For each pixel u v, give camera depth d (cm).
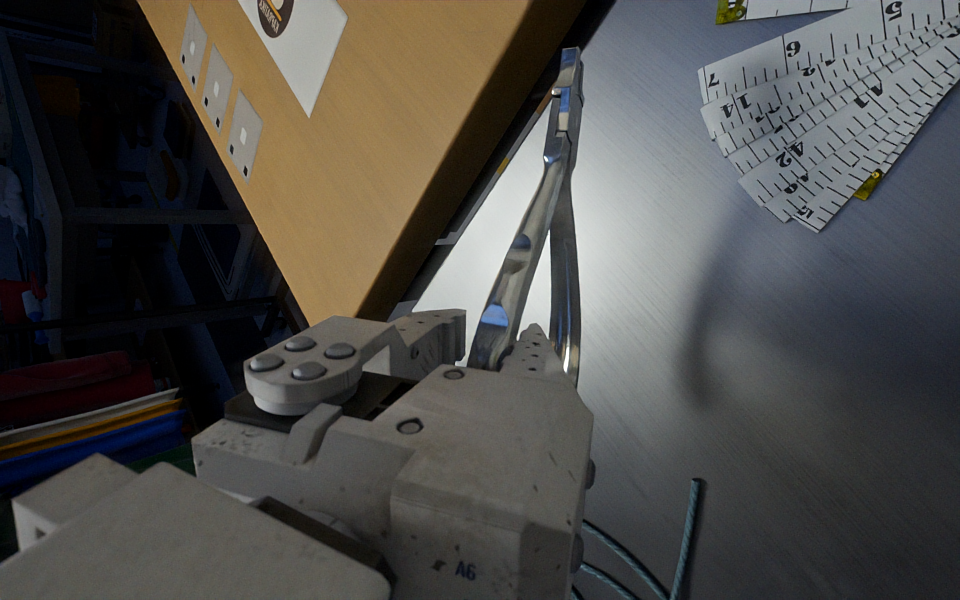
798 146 16.7
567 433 8.3
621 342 22.6
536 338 14.3
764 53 16.6
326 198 38.5
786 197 17.2
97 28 285.7
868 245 16.1
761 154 17.4
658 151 20.4
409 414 8.3
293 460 7.8
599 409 23.8
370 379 10.4
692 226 19.8
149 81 334.3
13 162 191.3
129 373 140.2
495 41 25.4
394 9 30.5
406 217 32.1
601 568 24.8
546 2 24.3
